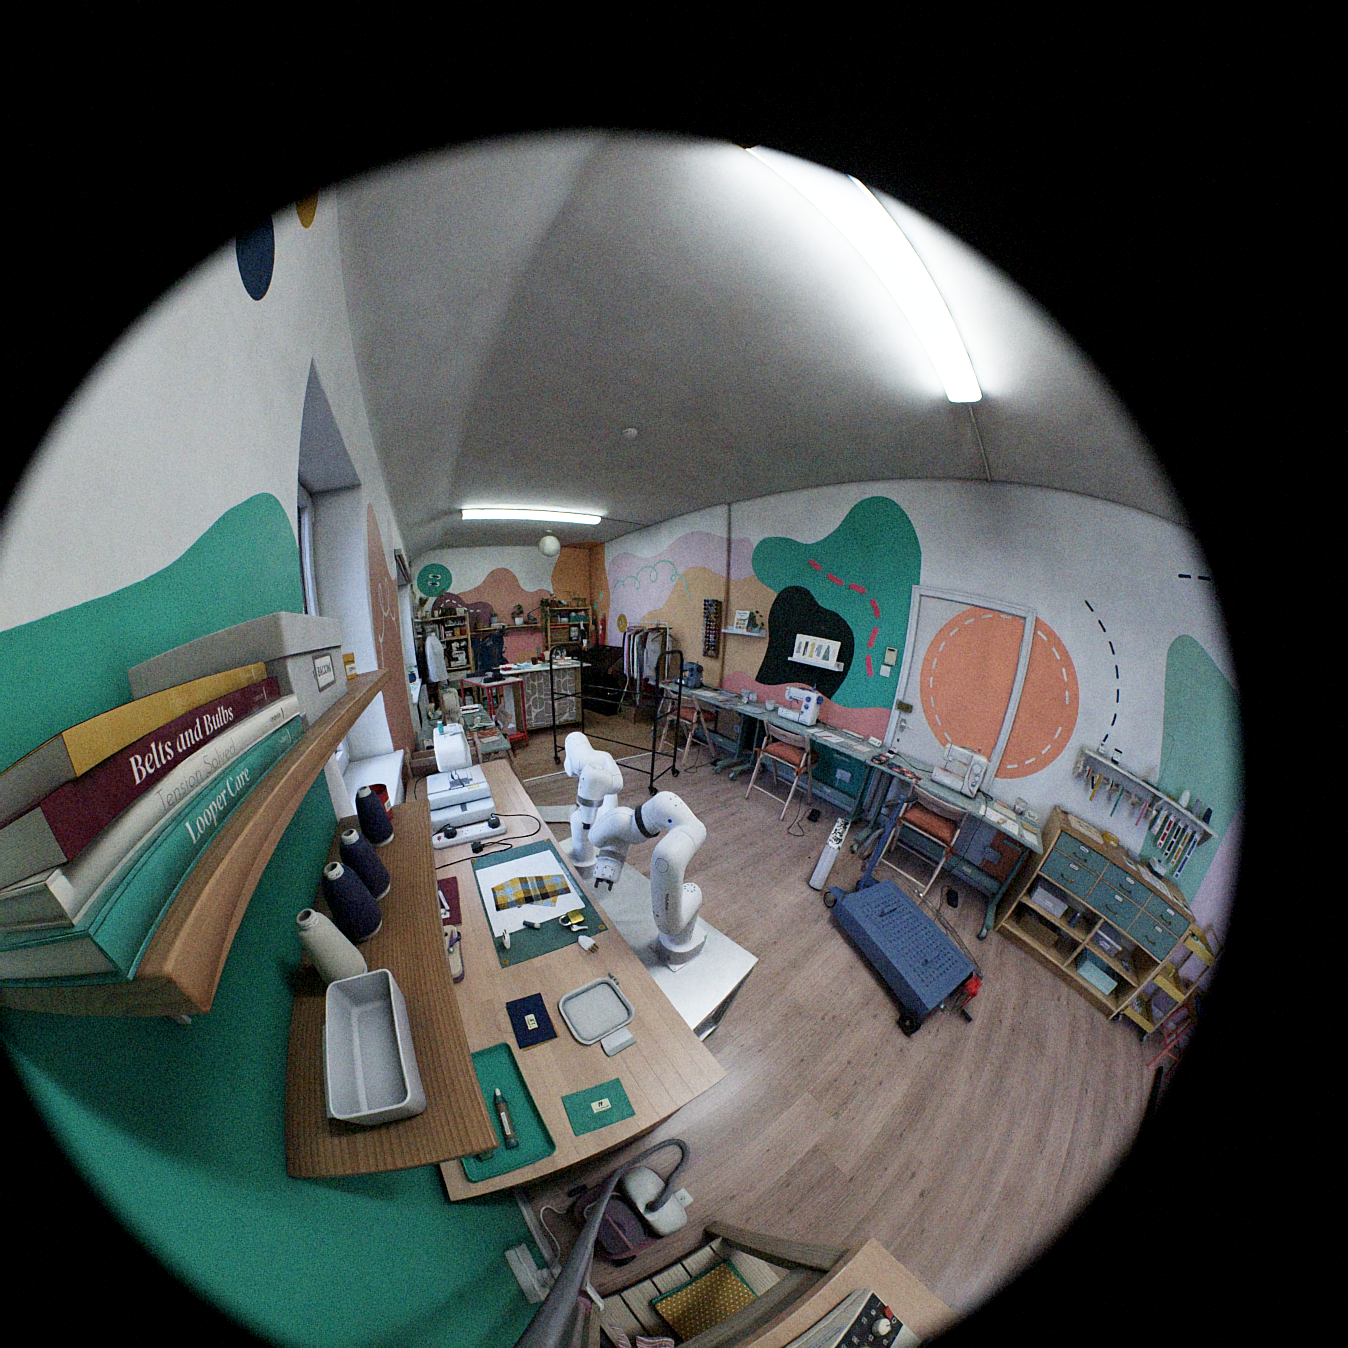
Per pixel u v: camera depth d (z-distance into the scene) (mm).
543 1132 405
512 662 6068
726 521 2976
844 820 1919
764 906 1807
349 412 562
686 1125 825
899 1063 807
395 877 478
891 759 1959
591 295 462
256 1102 121
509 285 374
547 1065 533
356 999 271
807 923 1646
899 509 1461
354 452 736
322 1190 111
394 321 357
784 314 401
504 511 3196
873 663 2167
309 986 283
